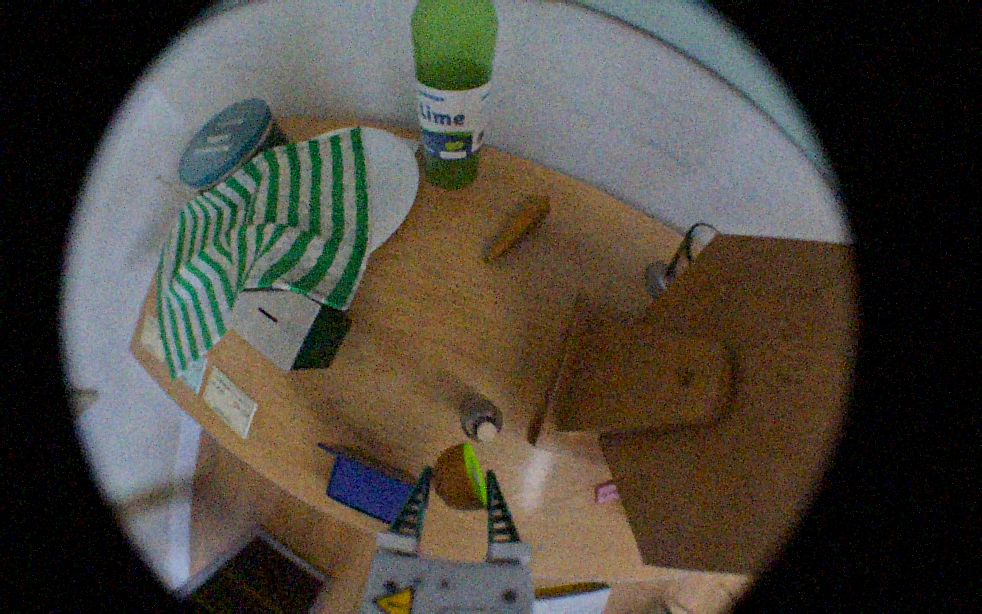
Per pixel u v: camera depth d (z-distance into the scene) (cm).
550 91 24.7
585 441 26.3
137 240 44.1
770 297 8.9
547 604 30.4
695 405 10.7
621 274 32.0
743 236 11.5
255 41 21.8
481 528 25.5
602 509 26.0
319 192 31.7
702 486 9.3
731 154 19.0
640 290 31.6
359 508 24.9
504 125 33.1
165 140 40.1
